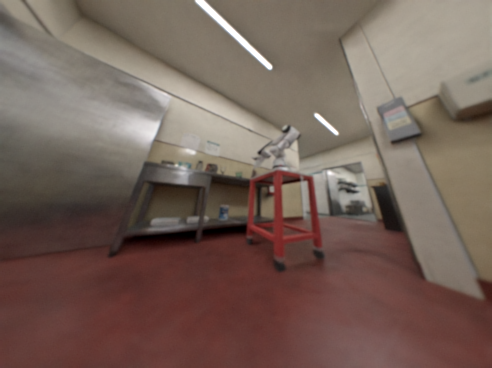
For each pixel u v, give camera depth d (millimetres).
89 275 495
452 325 340
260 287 462
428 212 580
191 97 1608
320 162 3880
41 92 746
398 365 250
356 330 317
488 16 562
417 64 724
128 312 343
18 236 613
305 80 1673
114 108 957
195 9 1083
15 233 609
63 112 786
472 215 495
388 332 315
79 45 1073
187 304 376
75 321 313
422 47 722
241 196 1707
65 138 771
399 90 766
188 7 1074
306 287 472
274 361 249
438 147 599
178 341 278
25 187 651
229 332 301
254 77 1658
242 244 913
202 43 1318
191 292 425
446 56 639
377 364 250
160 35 1265
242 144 1953
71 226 720
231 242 947
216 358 250
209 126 1667
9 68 691
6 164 629
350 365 247
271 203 2027
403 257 786
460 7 636
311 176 882
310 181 870
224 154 1704
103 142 879
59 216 700
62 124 774
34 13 838
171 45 1345
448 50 638
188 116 1521
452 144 568
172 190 1232
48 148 722
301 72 1573
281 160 998
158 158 1225
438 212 558
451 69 617
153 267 569
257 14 1099
